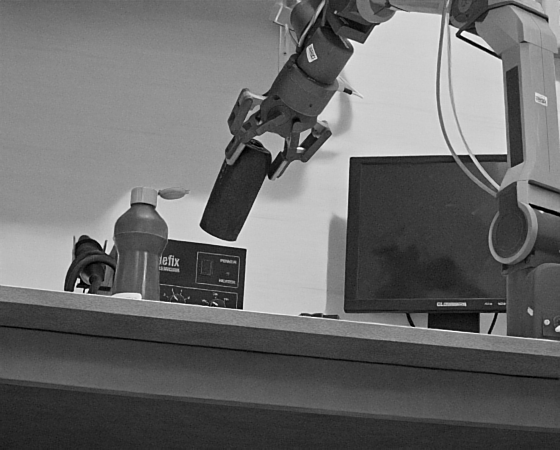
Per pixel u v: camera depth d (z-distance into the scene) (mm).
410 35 2558
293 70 1812
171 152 2401
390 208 2326
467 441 1724
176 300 1990
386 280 2288
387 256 2301
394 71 2529
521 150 1428
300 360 1327
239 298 2030
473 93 2546
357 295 2290
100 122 2393
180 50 2462
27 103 2378
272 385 1315
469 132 2521
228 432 1747
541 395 1363
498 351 1279
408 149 2487
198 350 1312
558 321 1330
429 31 2568
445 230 2296
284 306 2356
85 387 1283
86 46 2431
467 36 2580
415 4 1653
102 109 2401
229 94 2454
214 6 2500
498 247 1399
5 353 1276
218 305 2003
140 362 1298
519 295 1372
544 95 1454
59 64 2411
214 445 1845
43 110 2380
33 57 2406
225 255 2045
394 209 2325
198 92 2444
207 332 1266
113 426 1754
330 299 2375
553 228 1388
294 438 1762
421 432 1680
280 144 2444
